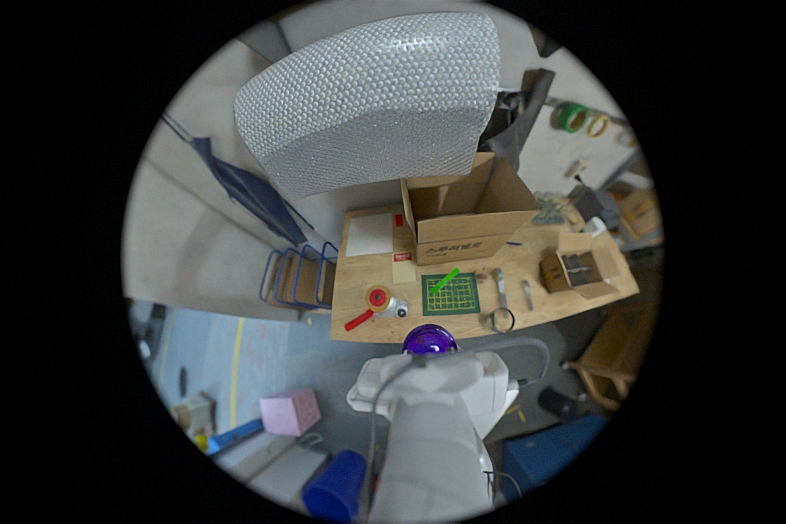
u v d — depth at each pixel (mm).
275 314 1168
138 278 254
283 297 1116
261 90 139
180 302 441
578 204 582
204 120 256
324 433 911
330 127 206
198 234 574
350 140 235
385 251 702
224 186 431
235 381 1198
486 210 581
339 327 586
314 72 132
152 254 322
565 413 490
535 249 571
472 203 646
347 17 145
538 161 499
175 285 427
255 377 1213
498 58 104
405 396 97
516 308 492
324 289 1159
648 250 432
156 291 328
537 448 450
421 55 119
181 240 472
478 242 471
